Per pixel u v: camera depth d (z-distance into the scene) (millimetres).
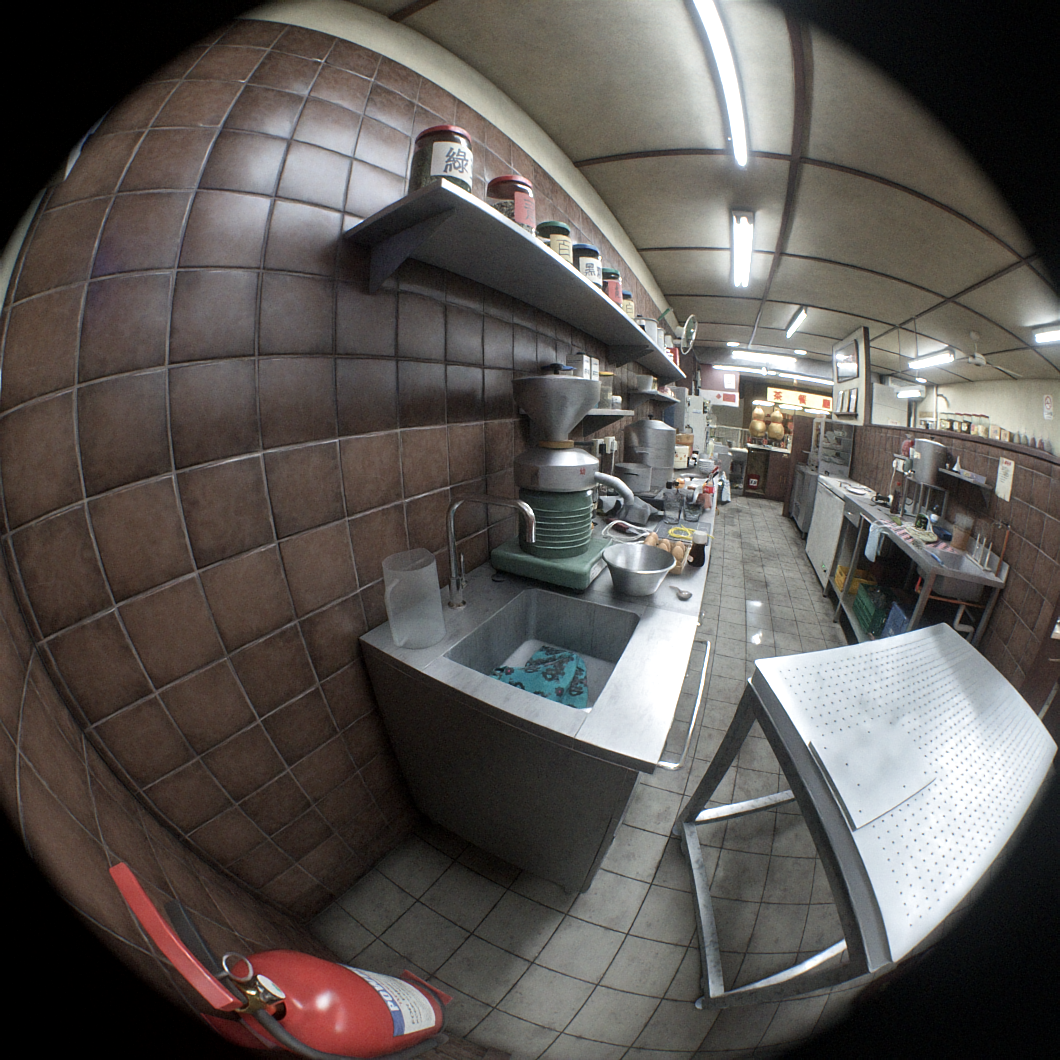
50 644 170
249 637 501
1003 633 499
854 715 452
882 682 501
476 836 812
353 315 572
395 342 679
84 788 111
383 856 818
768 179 888
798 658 655
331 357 561
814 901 440
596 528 1401
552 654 932
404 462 771
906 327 1770
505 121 710
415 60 337
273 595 541
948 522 1144
